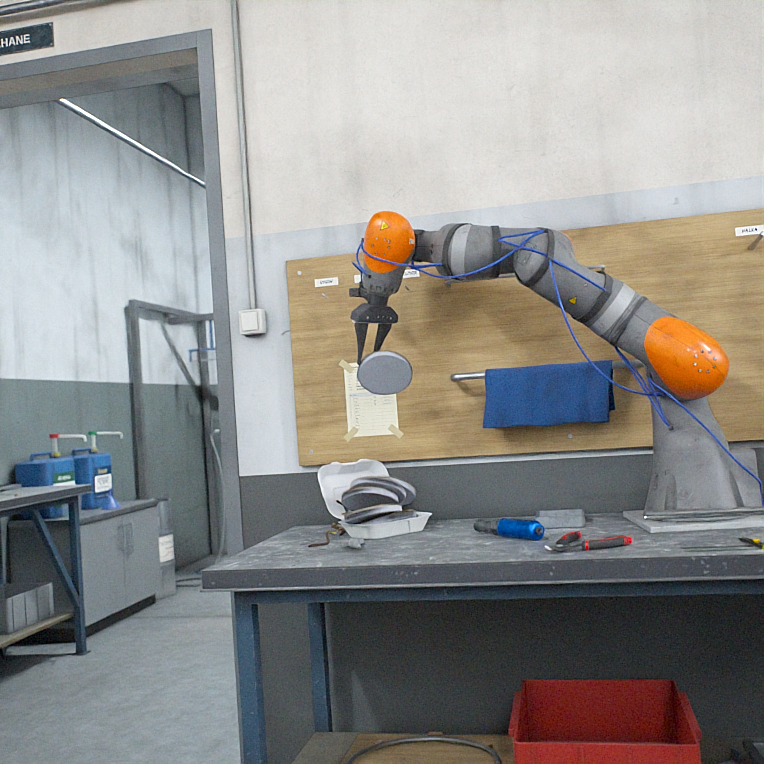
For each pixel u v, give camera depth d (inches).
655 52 89.19
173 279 278.17
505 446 90.89
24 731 130.45
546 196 91.28
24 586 173.50
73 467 197.16
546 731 83.04
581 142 90.62
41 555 185.31
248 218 97.77
